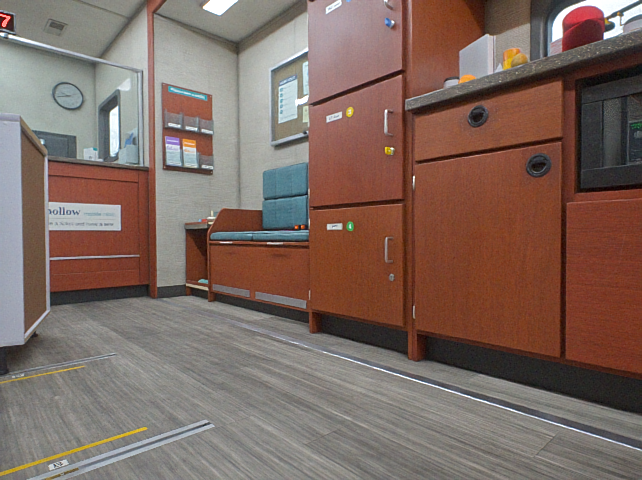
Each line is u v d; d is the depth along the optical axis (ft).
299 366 4.468
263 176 9.720
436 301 4.335
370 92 4.971
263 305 7.608
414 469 2.490
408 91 4.637
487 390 3.751
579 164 3.611
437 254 4.316
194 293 9.806
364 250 5.086
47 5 9.832
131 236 9.460
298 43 8.919
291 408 3.380
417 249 4.502
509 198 3.747
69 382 4.011
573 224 3.363
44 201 5.923
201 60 10.093
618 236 3.136
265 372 4.277
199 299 9.269
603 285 3.214
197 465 2.545
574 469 2.481
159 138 9.408
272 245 7.148
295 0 8.839
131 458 2.629
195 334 5.954
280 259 6.978
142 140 9.897
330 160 5.518
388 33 4.752
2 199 4.181
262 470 2.487
